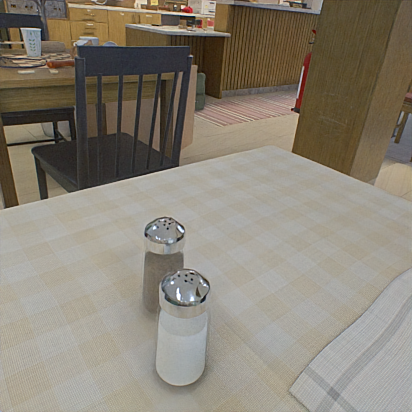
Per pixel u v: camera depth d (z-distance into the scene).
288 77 5.153
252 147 2.954
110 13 4.998
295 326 0.307
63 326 0.287
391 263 0.401
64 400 0.235
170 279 0.219
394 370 0.274
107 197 0.481
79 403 0.234
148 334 0.287
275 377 0.262
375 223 0.478
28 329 0.282
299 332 0.302
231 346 0.283
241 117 3.747
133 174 1.239
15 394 0.235
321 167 0.640
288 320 0.313
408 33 1.786
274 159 0.658
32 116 1.841
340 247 0.421
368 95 1.835
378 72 1.770
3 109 1.183
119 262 0.363
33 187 2.035
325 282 0.362
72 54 1.553
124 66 0.992
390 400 0.252
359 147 1.966
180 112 1.238
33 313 0.296
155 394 0.243
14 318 0.290
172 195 0.501
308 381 0.259
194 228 0.431
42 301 0.309
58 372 0.252
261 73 4.754
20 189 2.002
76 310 0.303
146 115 2.269
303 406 0.245
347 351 0.286
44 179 1.432
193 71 2.594
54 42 1.774
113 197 0.482
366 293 0.352
